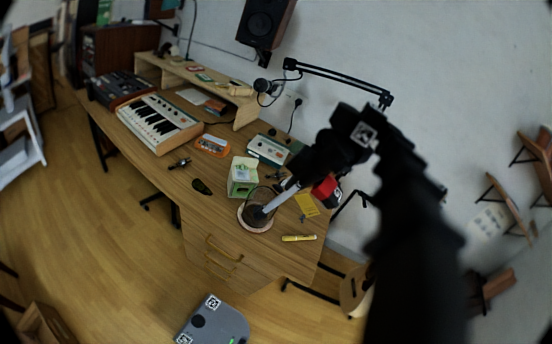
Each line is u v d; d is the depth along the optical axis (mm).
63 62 1435
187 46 1017
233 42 907
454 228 76
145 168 530
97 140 905
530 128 374
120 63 846
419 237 75
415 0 463
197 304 805
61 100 1276
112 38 671
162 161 582
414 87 683
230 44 919
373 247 104
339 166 279
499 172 601
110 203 969
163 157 596
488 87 476
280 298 1010
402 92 721
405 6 504
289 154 907
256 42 644
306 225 622
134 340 476
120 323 503
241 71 987
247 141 858
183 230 670
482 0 256
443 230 76
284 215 621
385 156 185
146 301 681
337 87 842
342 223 1270
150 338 534
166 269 877
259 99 918
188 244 744
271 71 926
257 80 530
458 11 379
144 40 909
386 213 126
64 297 368
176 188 532
